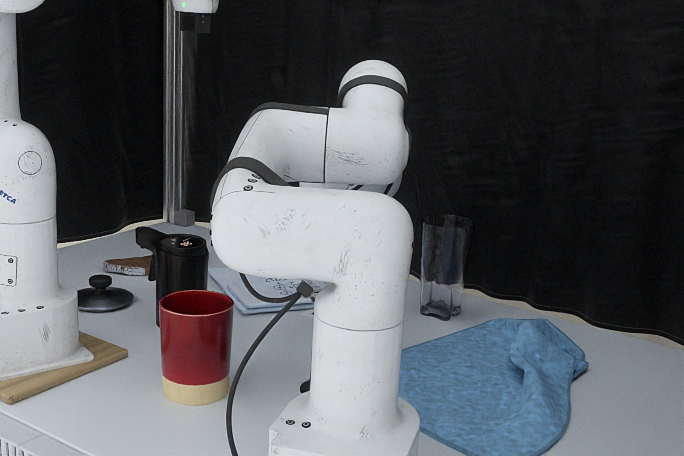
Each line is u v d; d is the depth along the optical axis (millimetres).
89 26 1470
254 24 1537
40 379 985
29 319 982
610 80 1215
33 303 1000
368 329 723
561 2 1232
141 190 1672
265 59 1539
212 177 1681
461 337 1196
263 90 1556
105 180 1562
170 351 955
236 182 738
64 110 1468
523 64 1275
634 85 1187
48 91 1441
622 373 1118
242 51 1563
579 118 1241
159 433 904
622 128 1207
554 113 1270
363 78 932
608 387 1075
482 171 1355
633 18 1176
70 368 1017
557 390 1046
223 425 928
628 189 1214
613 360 1158
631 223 1221
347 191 732
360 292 715
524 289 1359
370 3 1404
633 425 980
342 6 1422
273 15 1509
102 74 1514
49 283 1015
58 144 1477
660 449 930
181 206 1693
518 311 1320
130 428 911
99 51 1499
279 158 860
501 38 1294
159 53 1625
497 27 1292
